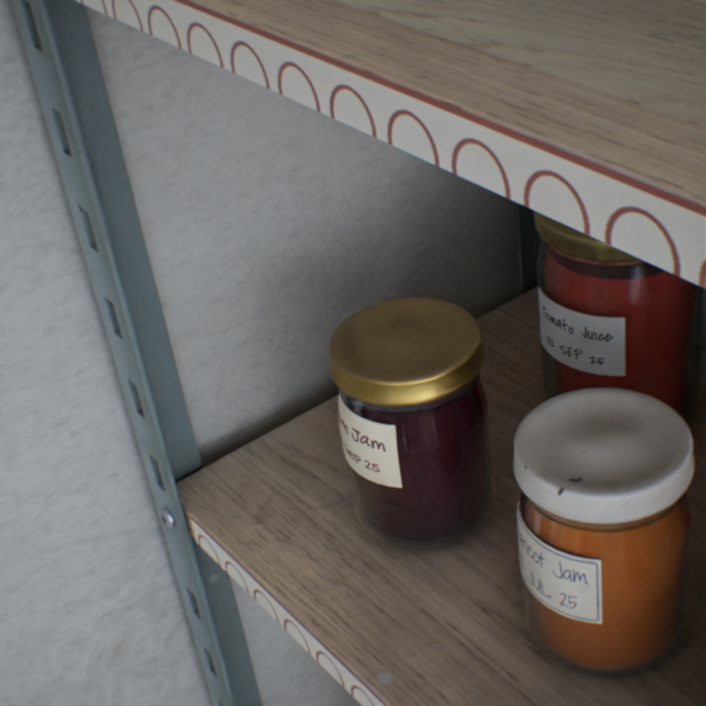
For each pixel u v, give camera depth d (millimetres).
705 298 743
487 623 595
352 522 665
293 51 382
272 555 652
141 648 775
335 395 788
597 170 293
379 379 581
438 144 341
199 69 637
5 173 597
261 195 692
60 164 592
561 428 537
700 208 272
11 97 584
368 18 387
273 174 691
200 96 644
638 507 502
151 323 660
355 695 593
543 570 538
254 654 840
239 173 677
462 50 357
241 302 713
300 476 701
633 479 505
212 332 710
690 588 597
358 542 652
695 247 278
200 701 827
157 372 676
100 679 765
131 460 712
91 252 611
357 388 589
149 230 658
